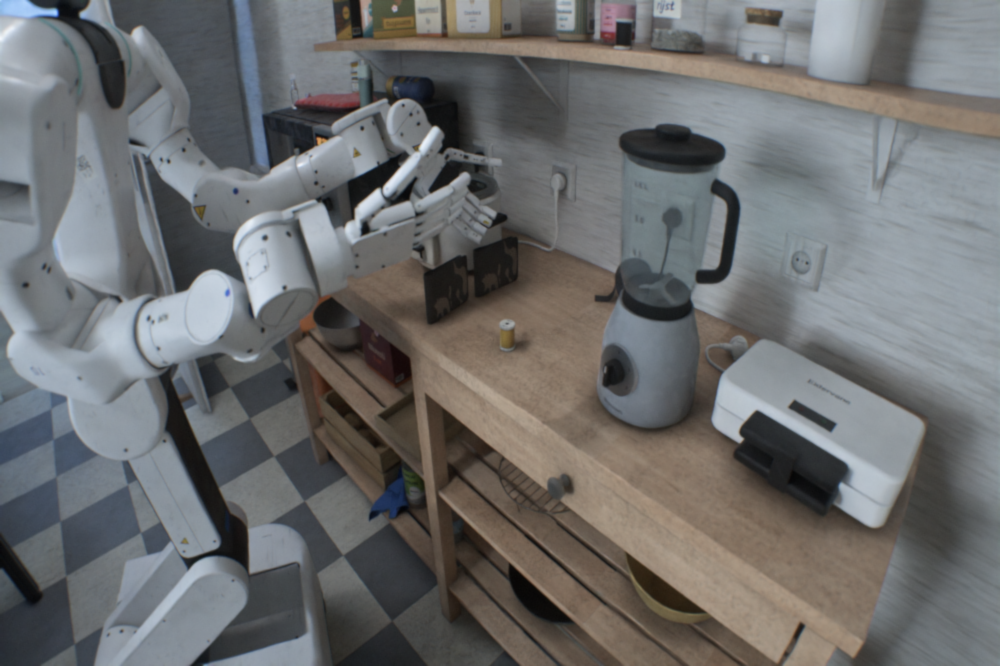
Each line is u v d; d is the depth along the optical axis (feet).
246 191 2.847
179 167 2.784
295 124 4.323
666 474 2.382
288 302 1.867
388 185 1.845
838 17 1.891
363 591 5.296
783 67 2.356
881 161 2.386
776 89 2.069
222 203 2.835
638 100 3.434
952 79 2.044
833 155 2.591
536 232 4.616
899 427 2.079
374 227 1.957
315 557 5.632
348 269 1.988
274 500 6.300
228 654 3.921
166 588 3.548
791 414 2.203
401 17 4.308
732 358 3.106
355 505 6.255
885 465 1.906
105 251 2.200
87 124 1.896
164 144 2.726
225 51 8.964
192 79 8.712
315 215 1.947
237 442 7.155
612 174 3.810
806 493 2.037
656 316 2.422
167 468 2.780
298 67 7.132
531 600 4.523
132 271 2.360
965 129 1.576
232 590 3.157
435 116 4.486
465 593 4.685
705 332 3.351
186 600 3.049
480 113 4.649
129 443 2.452
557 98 3.951
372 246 2.007
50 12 11.111
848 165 2.545
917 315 2.485
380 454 5.451
